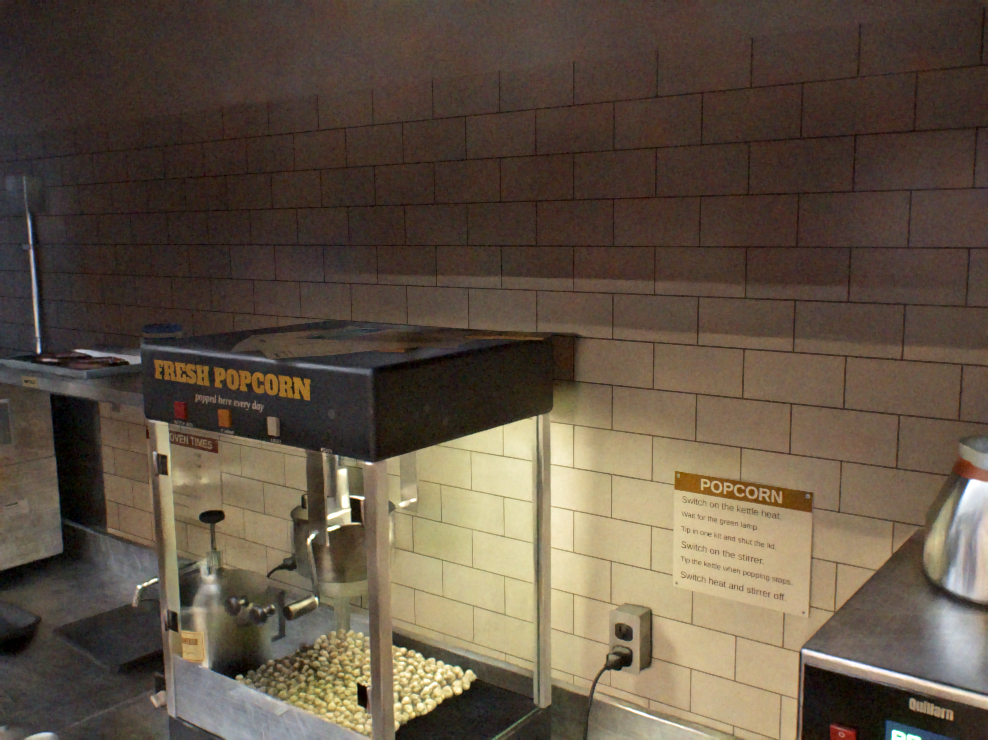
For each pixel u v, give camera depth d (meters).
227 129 2.148
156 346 1.535
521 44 1.653
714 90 1.456
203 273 2.267
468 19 1.714
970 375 1.292
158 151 2.312
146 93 2.311
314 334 1.587
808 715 0.936
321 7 1.927
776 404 1.461
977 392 1.289
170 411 1.529
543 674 1.655
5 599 2.451
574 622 1.742
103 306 2.542
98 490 2.669
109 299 2.521
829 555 1.441
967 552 1.028
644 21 1.511
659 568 1.621
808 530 1.451
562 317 1.674
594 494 1.681
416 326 1.752
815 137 1.375
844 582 1.432
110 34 2.369
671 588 1.612
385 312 1.928
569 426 1.694
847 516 1.417
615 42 1.546
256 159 2.103
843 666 0.912
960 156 1.265
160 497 1.589
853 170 1.349
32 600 2.442
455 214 1.788
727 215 1.469
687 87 1.482
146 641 2.184
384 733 1.332
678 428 1.566
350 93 1.909
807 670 0.930
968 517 1.032
